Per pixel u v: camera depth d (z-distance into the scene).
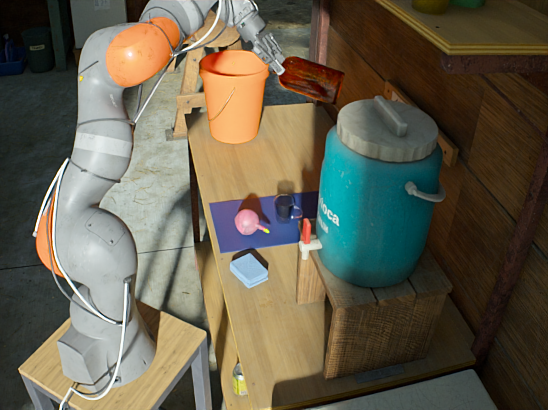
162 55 1.160
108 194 3.126
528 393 1.108
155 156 3.483
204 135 2.069
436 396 1.098
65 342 1.233
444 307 1.383
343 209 1.009
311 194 1.772
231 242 1.564
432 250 1.517
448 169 1.387
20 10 4.743
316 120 2.201
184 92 3.543
